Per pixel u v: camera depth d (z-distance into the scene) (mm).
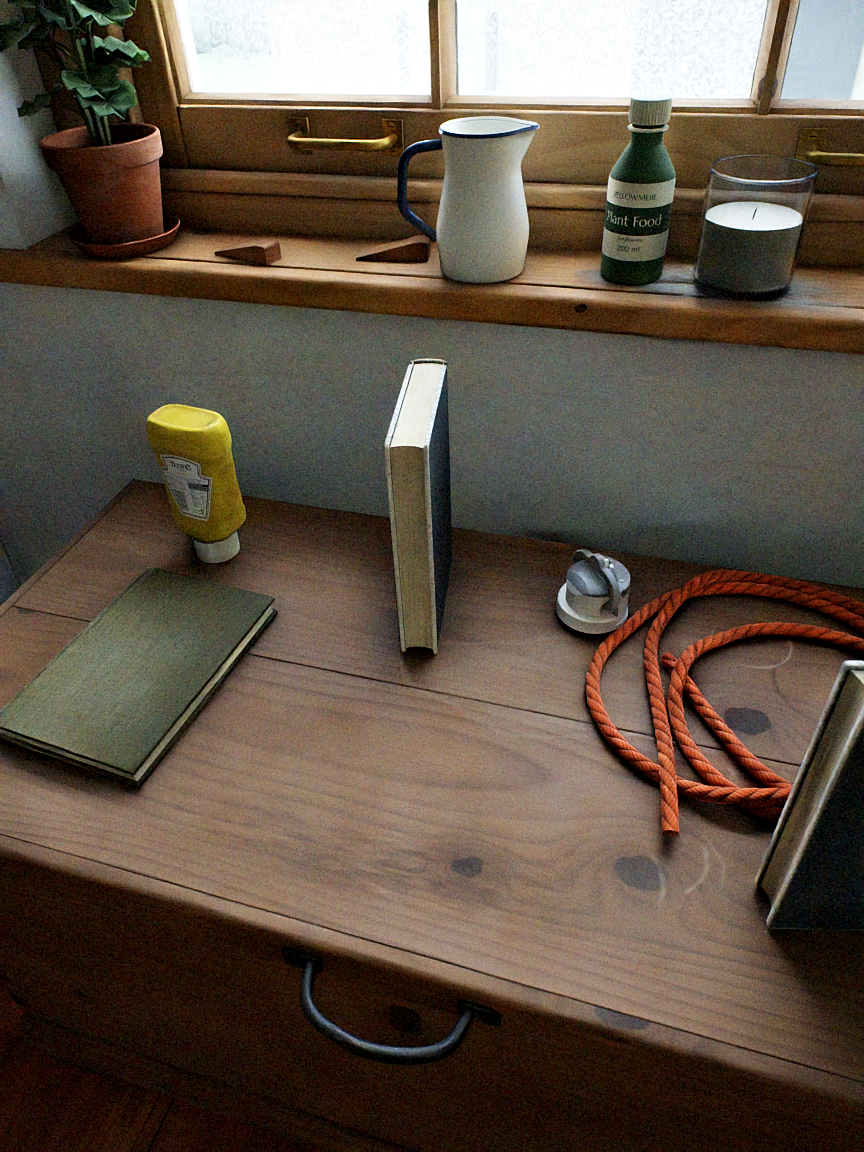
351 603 728
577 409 770
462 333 756
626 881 515
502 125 686
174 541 810
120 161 741
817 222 696
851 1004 454
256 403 877
